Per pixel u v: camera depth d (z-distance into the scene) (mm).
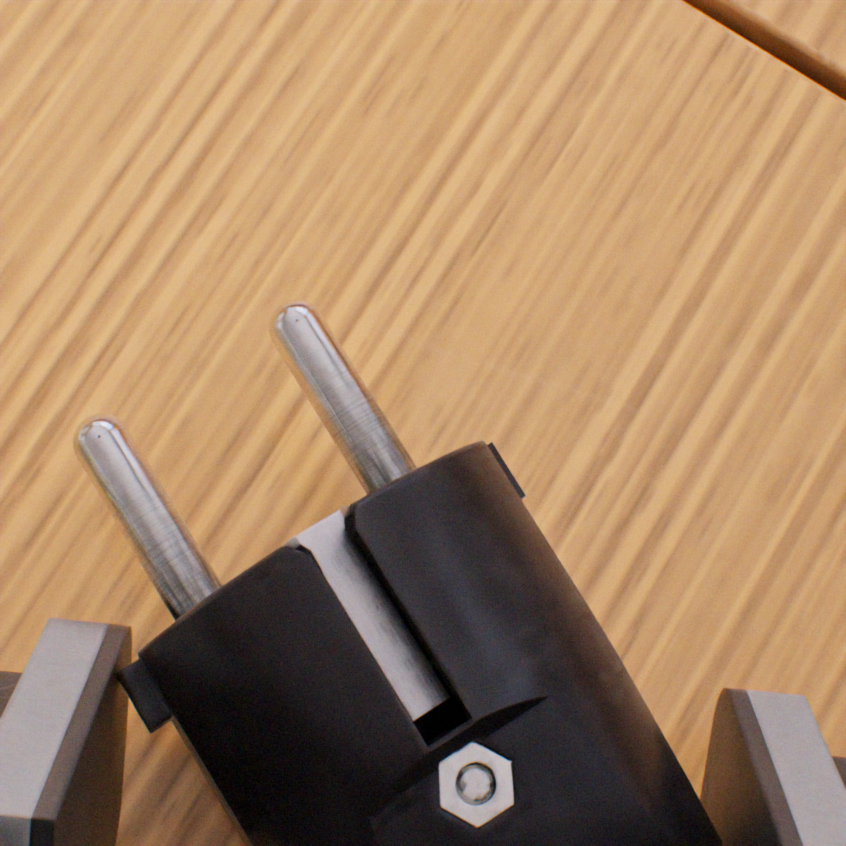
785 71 199
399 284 189
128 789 176
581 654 151
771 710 162
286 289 188
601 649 154
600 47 197
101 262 187
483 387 188
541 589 152
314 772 145
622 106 196
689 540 187
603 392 189
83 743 143
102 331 185
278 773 146
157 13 193
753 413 190
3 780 136
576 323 190
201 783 177
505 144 194
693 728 183
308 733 145
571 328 190
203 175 190
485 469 155
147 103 191
